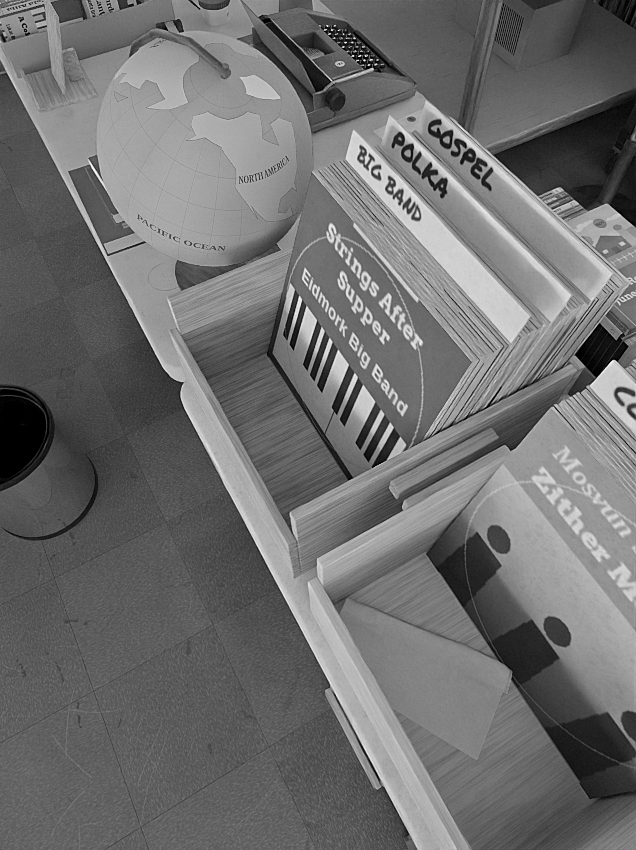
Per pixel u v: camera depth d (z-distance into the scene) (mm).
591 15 2392
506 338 581
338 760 1330
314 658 1434
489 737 683
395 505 756
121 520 1608
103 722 1370
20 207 2205
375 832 1265
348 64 1198
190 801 1294
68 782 1313
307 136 806
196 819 1278
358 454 793
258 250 856
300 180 807
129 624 1476
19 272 2047
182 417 1763
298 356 857
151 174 733
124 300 1984
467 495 658
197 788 1306
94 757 1336
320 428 862
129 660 1435
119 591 1515
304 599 771
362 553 623
